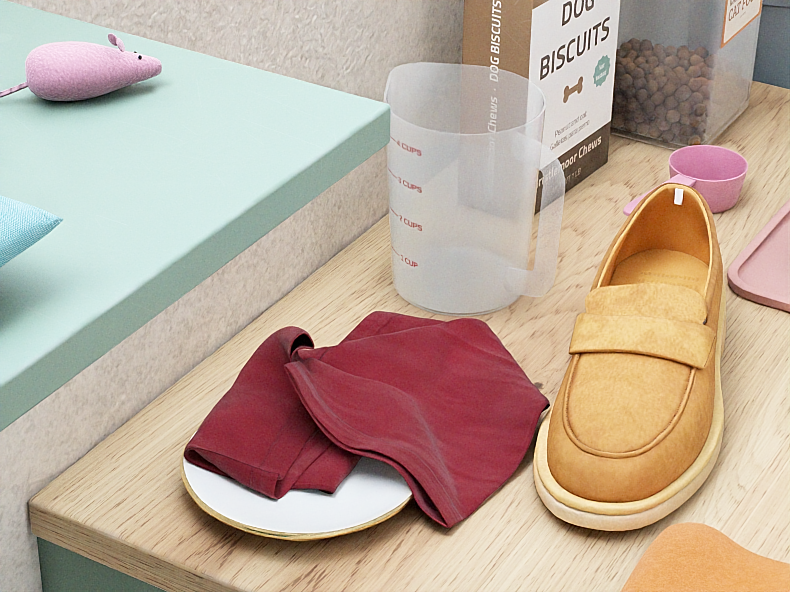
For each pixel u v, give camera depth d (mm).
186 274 707
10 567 1155
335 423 1161
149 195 738
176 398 1237
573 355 1188
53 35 867
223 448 1156
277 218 753
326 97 815
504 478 1160
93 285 680
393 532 1121
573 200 1472
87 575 1159
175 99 811
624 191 1486
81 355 662
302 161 764
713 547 1083
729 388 1254
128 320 682
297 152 771
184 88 821
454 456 1182
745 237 1426
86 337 662
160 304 697
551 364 1276
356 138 791
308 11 1275
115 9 1090
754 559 1087
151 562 1108
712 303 1214
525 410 1189
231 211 728
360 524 1098
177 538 1114
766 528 1128
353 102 811
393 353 1245
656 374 1153
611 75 1482
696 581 1061
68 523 1132
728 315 1331
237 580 1082
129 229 715
